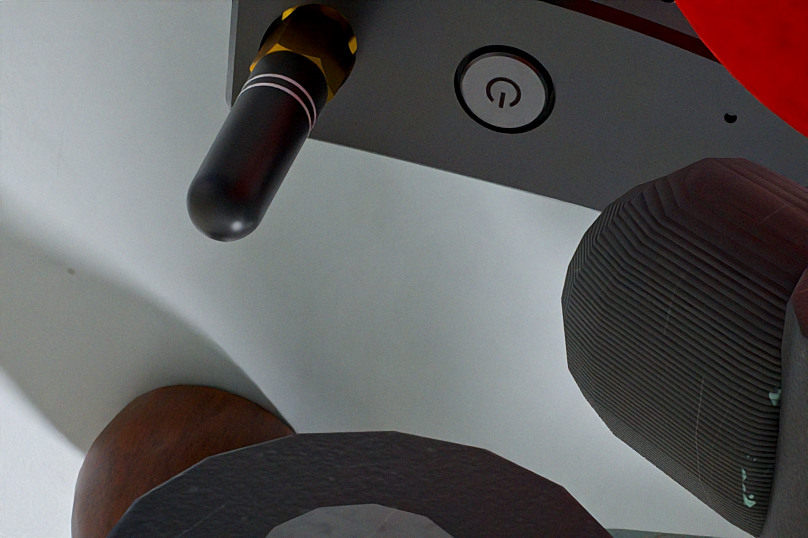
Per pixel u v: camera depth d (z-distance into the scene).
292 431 0.296
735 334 0.138
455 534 0.084
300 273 0.275
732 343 0.138
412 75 0.203
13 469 0.318
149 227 0.277
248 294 0.280
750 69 0.107
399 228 0.266
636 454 0.280
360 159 0.260
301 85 0.195
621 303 0.146
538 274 0.264
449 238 0.264
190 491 0.087
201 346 0.289
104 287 0.287
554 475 0.287
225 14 0.251
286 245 0.273
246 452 0.090
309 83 0.196
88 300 0.290
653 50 0.193
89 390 0.302
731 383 0.137
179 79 0.259
